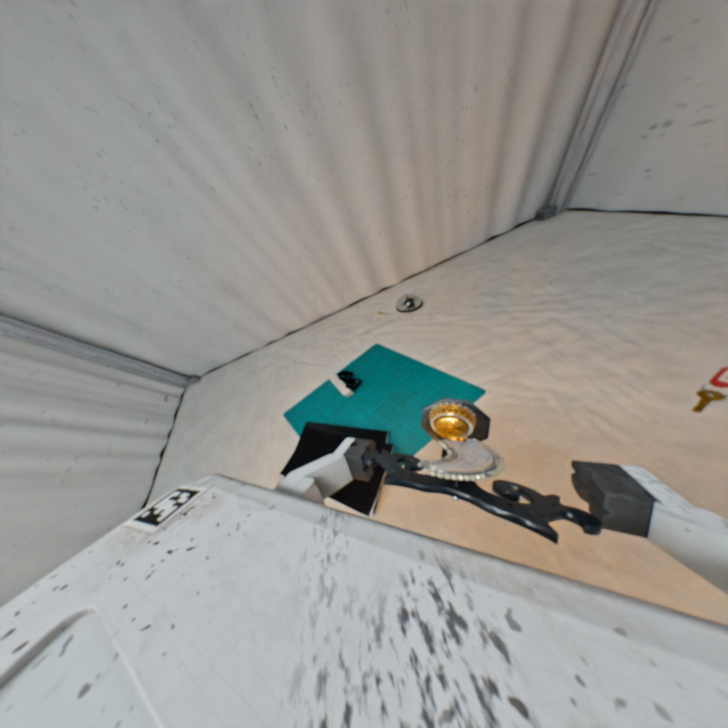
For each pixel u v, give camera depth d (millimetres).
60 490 450
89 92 318
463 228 671
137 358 747
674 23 376
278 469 467
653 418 293
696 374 306
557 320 442
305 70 357
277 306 722
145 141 369
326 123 413
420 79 395
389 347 580
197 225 482
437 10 342
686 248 436
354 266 679
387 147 465
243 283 630
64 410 533
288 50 336
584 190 617
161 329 671
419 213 595
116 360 678
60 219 414
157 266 530
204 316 673
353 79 372
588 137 516
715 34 352
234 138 393
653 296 399
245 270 592
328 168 464
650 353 343
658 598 210
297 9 312
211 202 459
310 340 753
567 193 623
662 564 221
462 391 420
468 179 558
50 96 314
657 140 461
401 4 329
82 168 374
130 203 427
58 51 288
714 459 251
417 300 614
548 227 651
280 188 471
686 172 462
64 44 286
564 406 341
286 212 510
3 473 411
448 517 309
